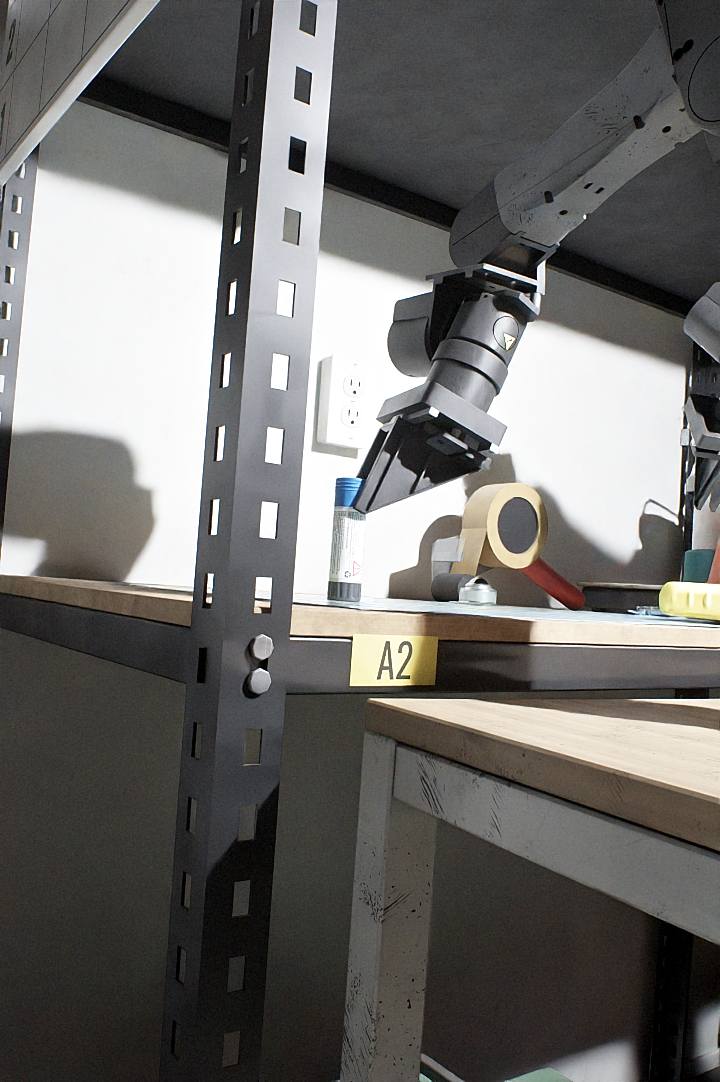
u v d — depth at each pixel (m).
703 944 1.701
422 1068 0.977
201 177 1.110
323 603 0.616
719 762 0.351
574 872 0.337
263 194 0.468
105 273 1.043
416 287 1.301
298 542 1.192
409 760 0.441
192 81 0.998
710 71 0.538
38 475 1.002
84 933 1.031
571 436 1.485
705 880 0.286
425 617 0.535
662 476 1.619
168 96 1.034
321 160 0.488
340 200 1.227
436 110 1.026
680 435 1.647
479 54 0.911
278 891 1.176
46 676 1.007
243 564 0.463
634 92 0.608
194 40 0.919
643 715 0.486
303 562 1.196
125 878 1.059
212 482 0.481
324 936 1.217
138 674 1.068
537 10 0.833
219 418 0.480
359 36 0.894
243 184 0.481
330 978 1.223
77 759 1.027
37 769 1.002
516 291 0.761
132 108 1.018
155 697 1.080
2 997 0.979
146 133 1.070
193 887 0.462
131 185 1.060
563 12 0.833
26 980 0.994
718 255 1.388
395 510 1.281
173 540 1.093
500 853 1.399
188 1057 0.452
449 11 0.844
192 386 1.106
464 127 1.060
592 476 1.514
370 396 1.219
